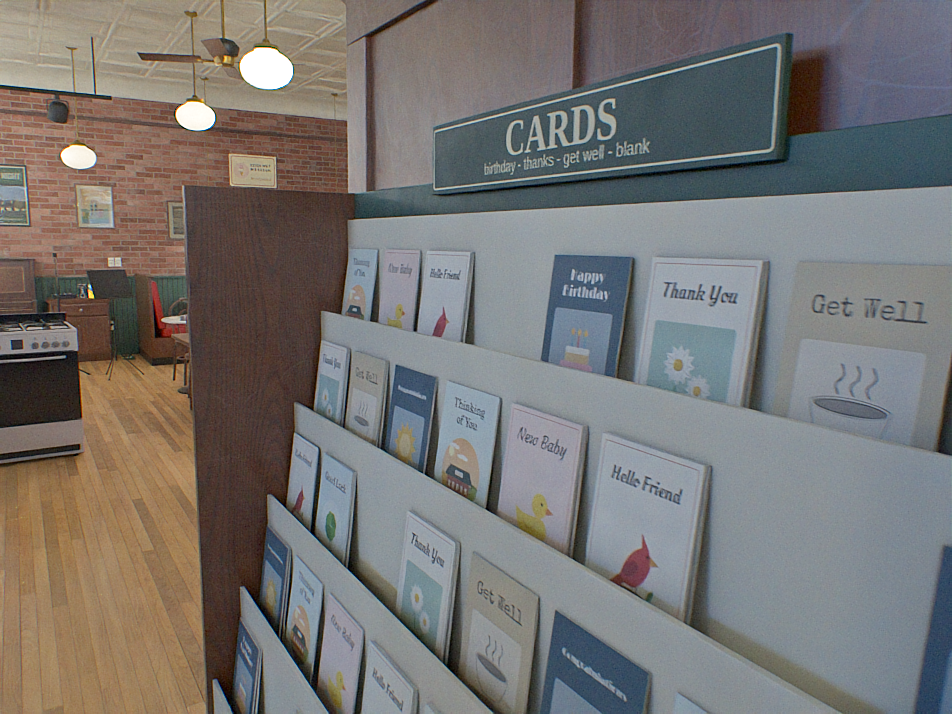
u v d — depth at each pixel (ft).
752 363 2.067
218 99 33.412
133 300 32.723
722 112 2.158
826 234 1.898
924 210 1.691
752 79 2.065
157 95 32.122
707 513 2.059
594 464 2.457
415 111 4.029
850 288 1.834
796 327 1.950
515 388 2.822
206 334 4.240
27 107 29.777
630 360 2.541
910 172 1.756
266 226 4.336
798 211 1.961
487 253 3.262
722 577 2.030
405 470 3.273
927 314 1.676
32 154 30.077
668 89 2.327
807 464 1.784
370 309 4.246
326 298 4.588
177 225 33.253
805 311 1.932
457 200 3.538
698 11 2.365
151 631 9.617
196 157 33.341
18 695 8.237
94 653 9.091
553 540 2.556
